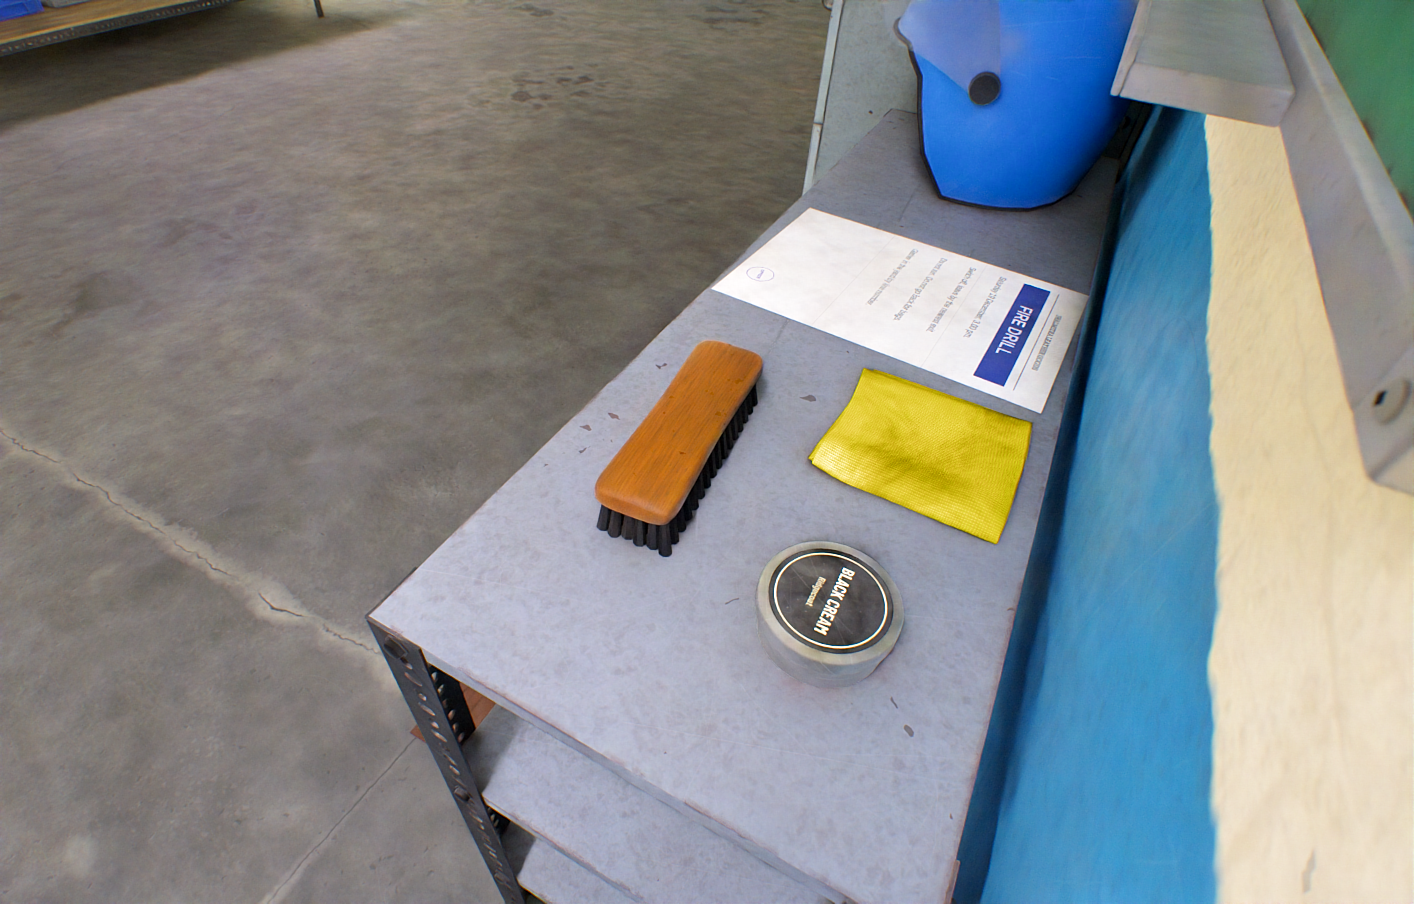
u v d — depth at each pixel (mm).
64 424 1498
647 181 2513
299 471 1434
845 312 633
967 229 766
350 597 1227
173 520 1328
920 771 342
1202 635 202
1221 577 205
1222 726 172
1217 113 242
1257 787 149
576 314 1888
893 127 982
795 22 4267
